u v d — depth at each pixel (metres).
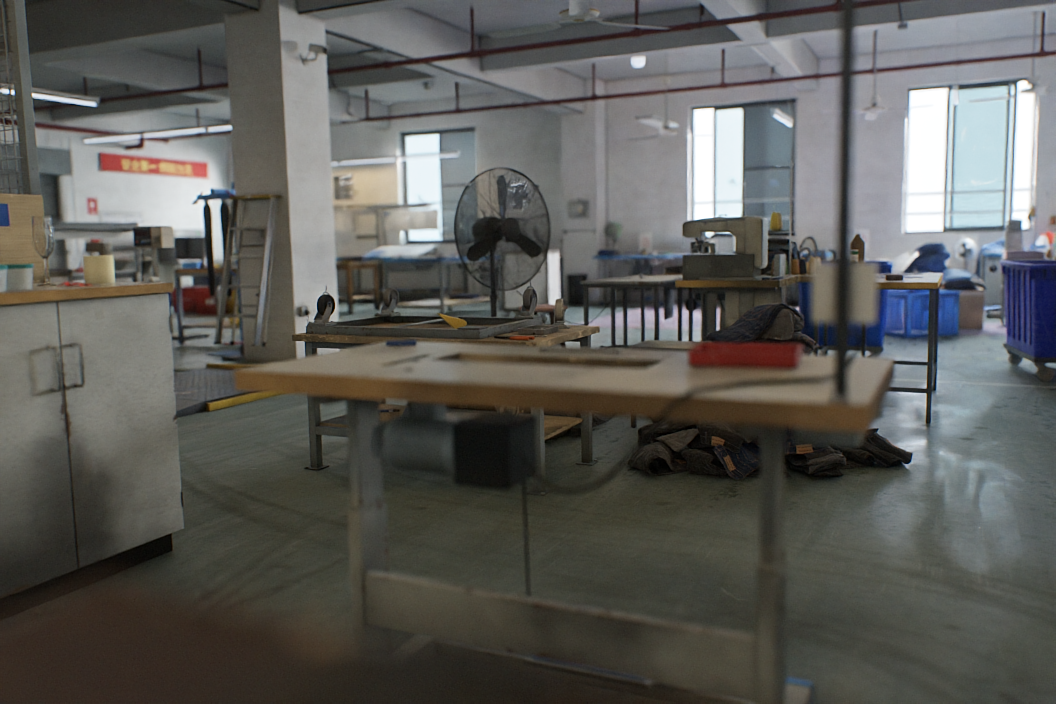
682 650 1.625
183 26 8.250
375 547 1.961
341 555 2.945
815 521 3.188
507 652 0.269
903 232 12.736
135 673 0.332
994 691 1.987
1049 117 11.706
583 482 3.767
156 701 0.311
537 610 1.747
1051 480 3.649
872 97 10.621
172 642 0.358
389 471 4.022
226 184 17.810
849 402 1.323
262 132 7.710
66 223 8.686
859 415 1.303
